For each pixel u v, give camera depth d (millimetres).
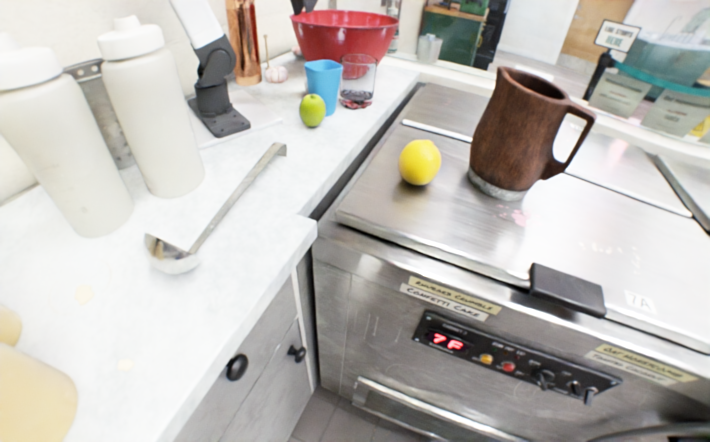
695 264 376
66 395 196
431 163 428
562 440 544
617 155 623
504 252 381
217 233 360
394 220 415
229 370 309
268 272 324
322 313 582
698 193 532
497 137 406
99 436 192
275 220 382
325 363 776
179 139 500
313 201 434
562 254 382
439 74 863
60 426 184
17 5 333
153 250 269
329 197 503
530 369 410
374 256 404
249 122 530
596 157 601
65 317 260
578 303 313
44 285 283
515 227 417
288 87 713
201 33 440
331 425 952
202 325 273
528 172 406
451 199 455
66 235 339
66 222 355
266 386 506
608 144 662
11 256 306
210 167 458
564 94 373
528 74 410
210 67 474
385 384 700
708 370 287
